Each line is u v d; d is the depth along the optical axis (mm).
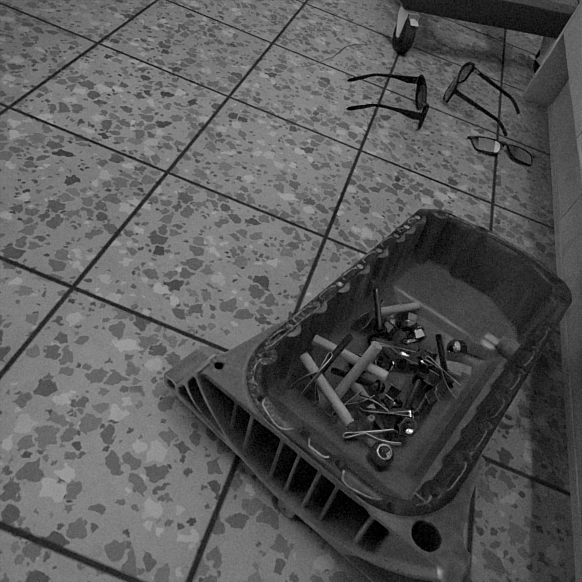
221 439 534
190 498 519
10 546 459
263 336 542
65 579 454
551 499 615
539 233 938
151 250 700
